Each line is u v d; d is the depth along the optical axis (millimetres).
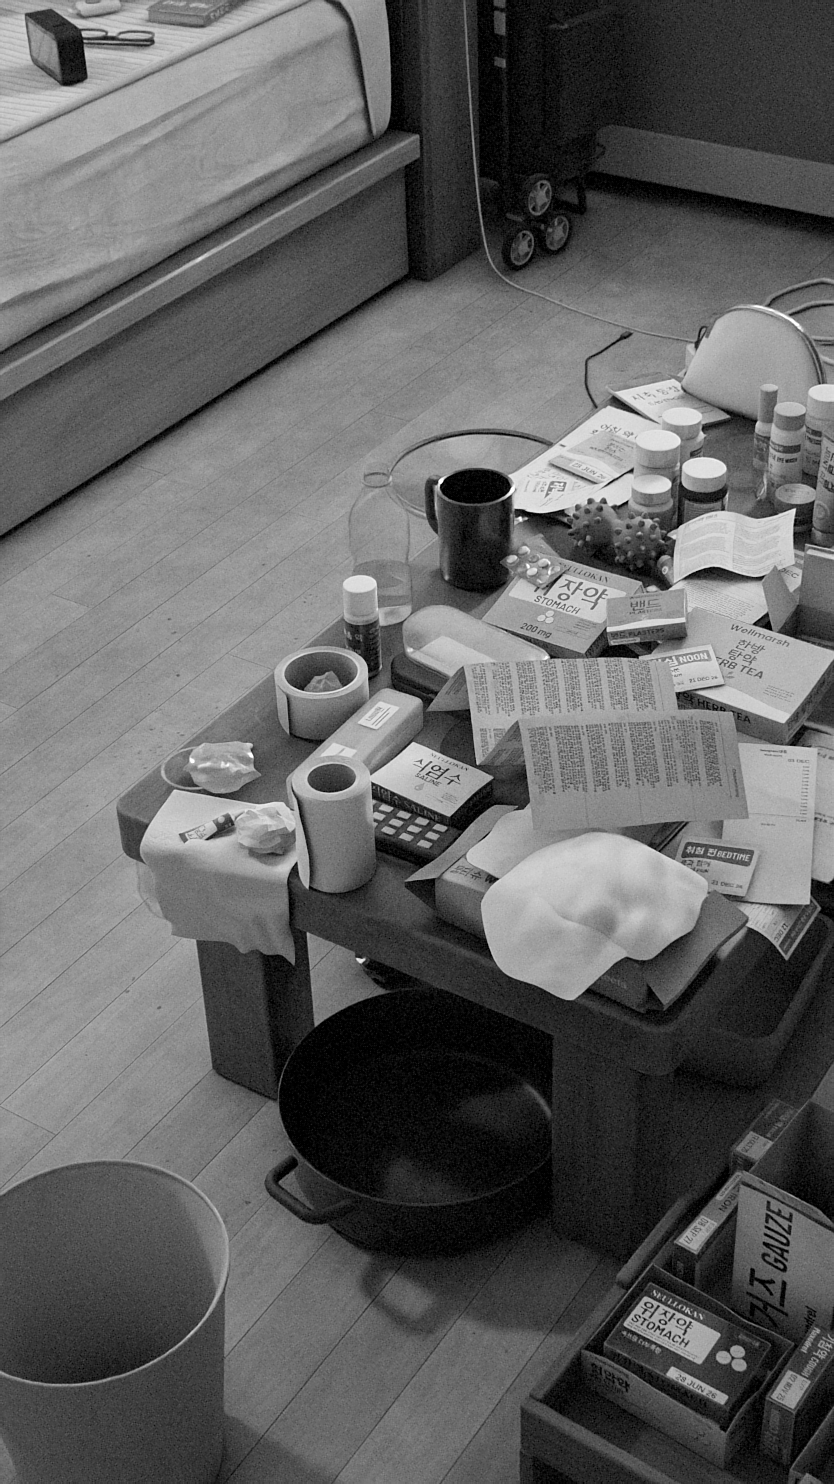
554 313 3501
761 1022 2095
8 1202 1633
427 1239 1842
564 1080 1763
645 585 2172
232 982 1965
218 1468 1687
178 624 2746
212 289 3155
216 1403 1625
